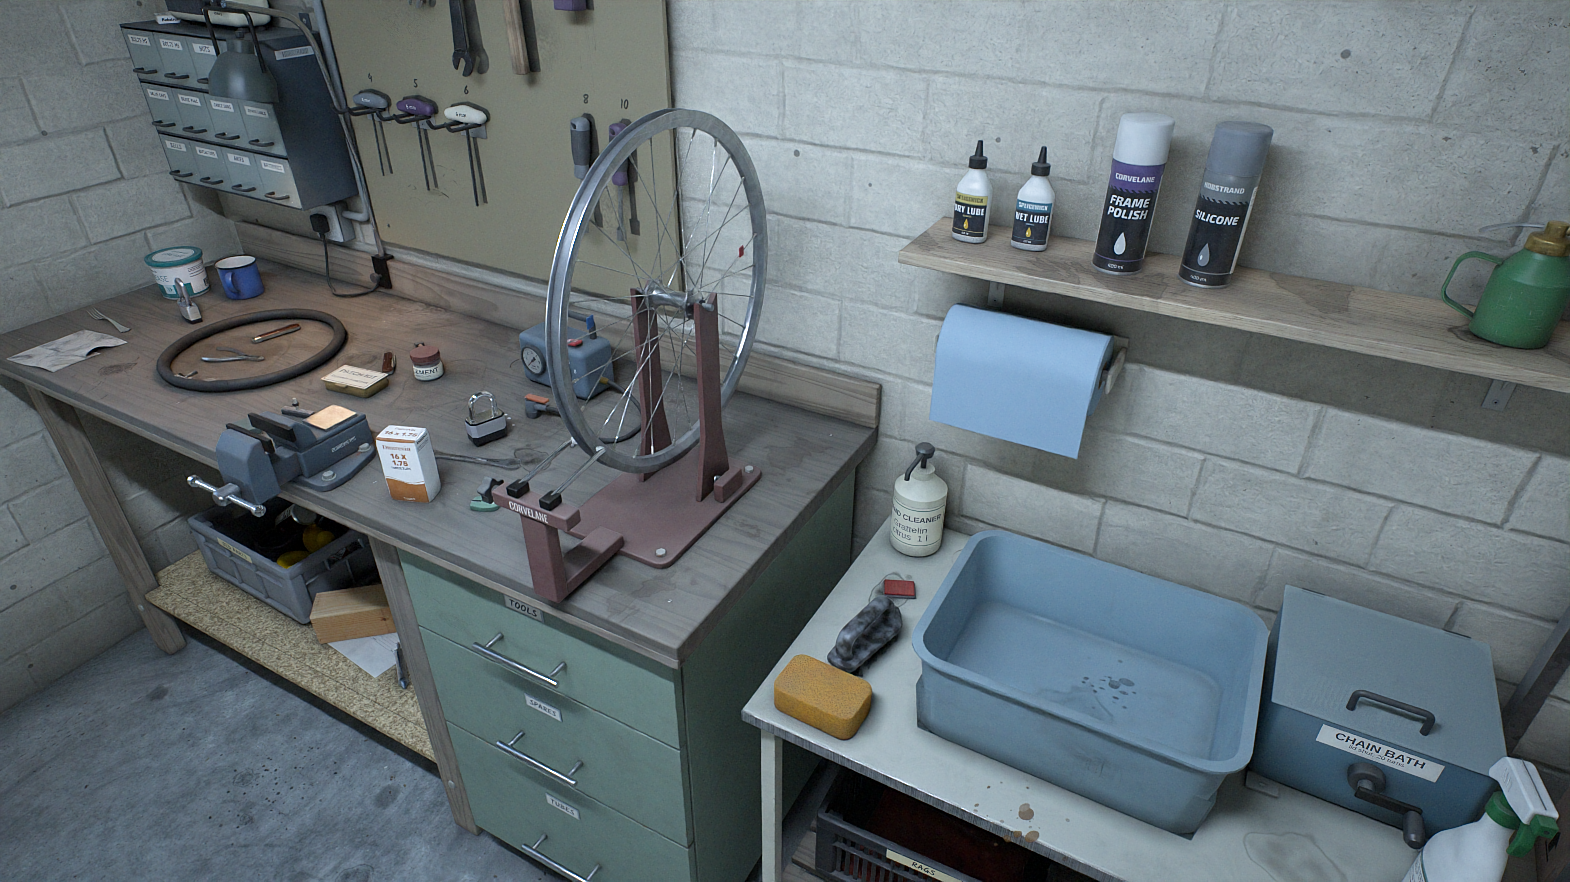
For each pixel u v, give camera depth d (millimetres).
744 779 1601
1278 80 1108
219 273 2069
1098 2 1163
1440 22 1010
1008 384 1318
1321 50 1074
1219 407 1332
